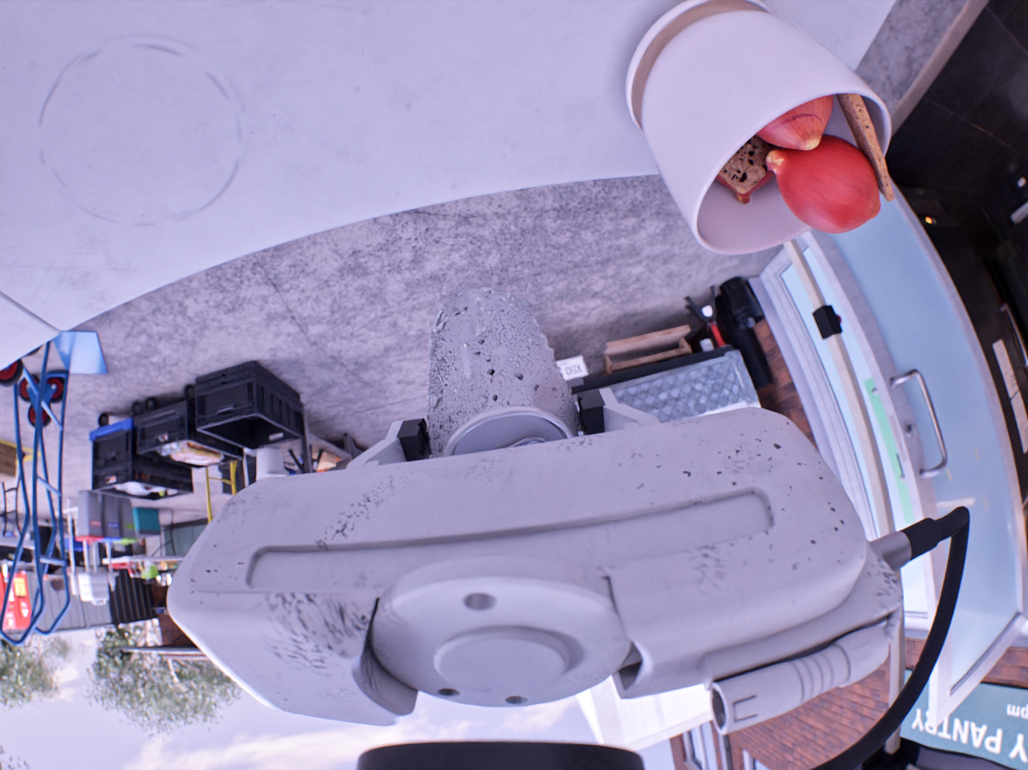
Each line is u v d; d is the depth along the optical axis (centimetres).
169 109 19.0
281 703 9.2
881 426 166.9
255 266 133.1
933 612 75.2
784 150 21.0
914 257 111.5
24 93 10.8
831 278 112.4
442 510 11.2
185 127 20.9
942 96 85.7
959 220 204.1
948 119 98.4
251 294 146.6
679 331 240.6
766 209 29.4
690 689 177.7
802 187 20.6
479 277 181.1
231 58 17.9
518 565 7.5
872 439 67.0
